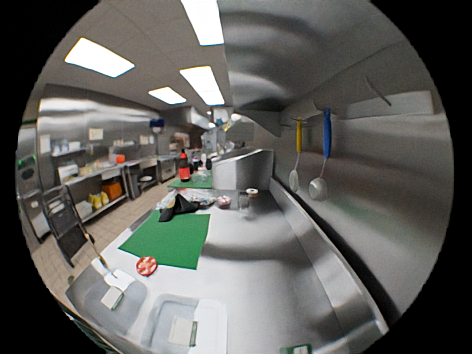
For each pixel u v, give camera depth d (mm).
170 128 4133
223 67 1825
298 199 478
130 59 979
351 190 202
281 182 704
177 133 4354
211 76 2144
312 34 96
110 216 1619
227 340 92
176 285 207
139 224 416
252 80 319
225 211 577
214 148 11620
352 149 198
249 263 294
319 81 252
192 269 263
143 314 105
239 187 883
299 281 215
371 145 143
